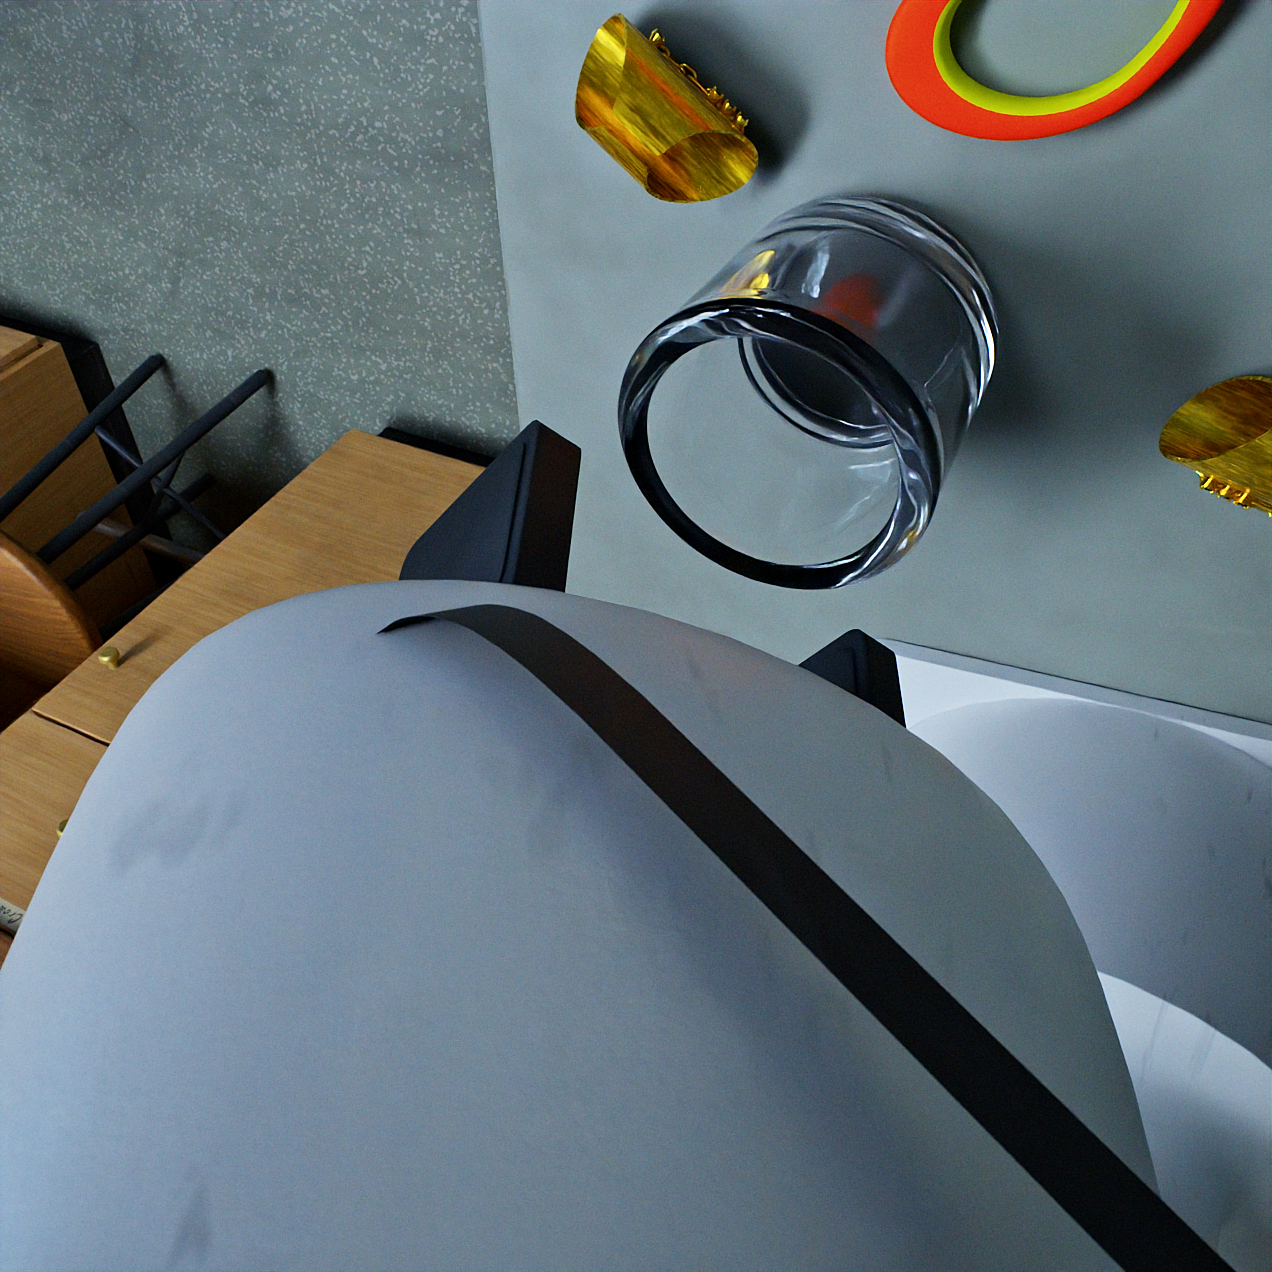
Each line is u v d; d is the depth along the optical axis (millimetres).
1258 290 203
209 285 1775
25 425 1914
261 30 1434
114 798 58
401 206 1509
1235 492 212
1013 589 268
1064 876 237
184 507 1855
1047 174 207
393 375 1717
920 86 201
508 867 51
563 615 64
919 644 292
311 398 1835
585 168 249
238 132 1555
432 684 58
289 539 1513
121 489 1668
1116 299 215
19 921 1115
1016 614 272
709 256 249
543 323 281
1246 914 234
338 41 1393
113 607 2210
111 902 52
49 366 1921
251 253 1690
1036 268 219
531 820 53
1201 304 209
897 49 198
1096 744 261
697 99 211
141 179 1696
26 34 1617
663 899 52
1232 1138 232
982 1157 52
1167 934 227
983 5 195
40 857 1168
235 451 2017
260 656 61
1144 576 250
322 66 1427
